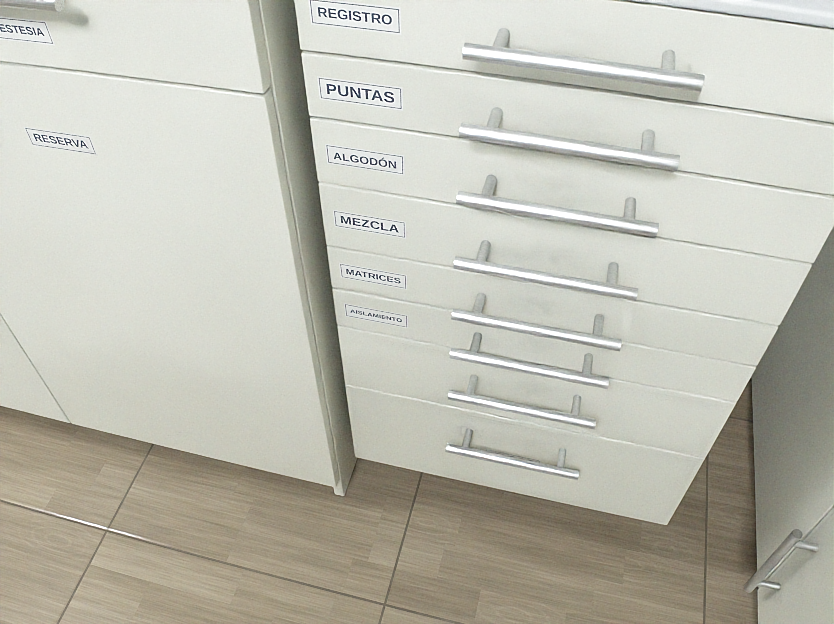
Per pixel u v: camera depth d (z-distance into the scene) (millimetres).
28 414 1299
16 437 1269
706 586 1090
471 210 704
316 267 838
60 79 661
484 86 602
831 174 580
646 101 575
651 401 848
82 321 963
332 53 621
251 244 764
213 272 815
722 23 515
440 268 773
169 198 743
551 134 620
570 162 636
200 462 1236
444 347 871
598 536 1144
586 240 696
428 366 906
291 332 862
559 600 1081
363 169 700
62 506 1185
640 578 1100
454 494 1194
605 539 1141
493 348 849
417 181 694
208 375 982
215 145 674
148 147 697
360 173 705
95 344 998
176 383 1020
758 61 529
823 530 853
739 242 652
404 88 623
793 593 902
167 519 1170
